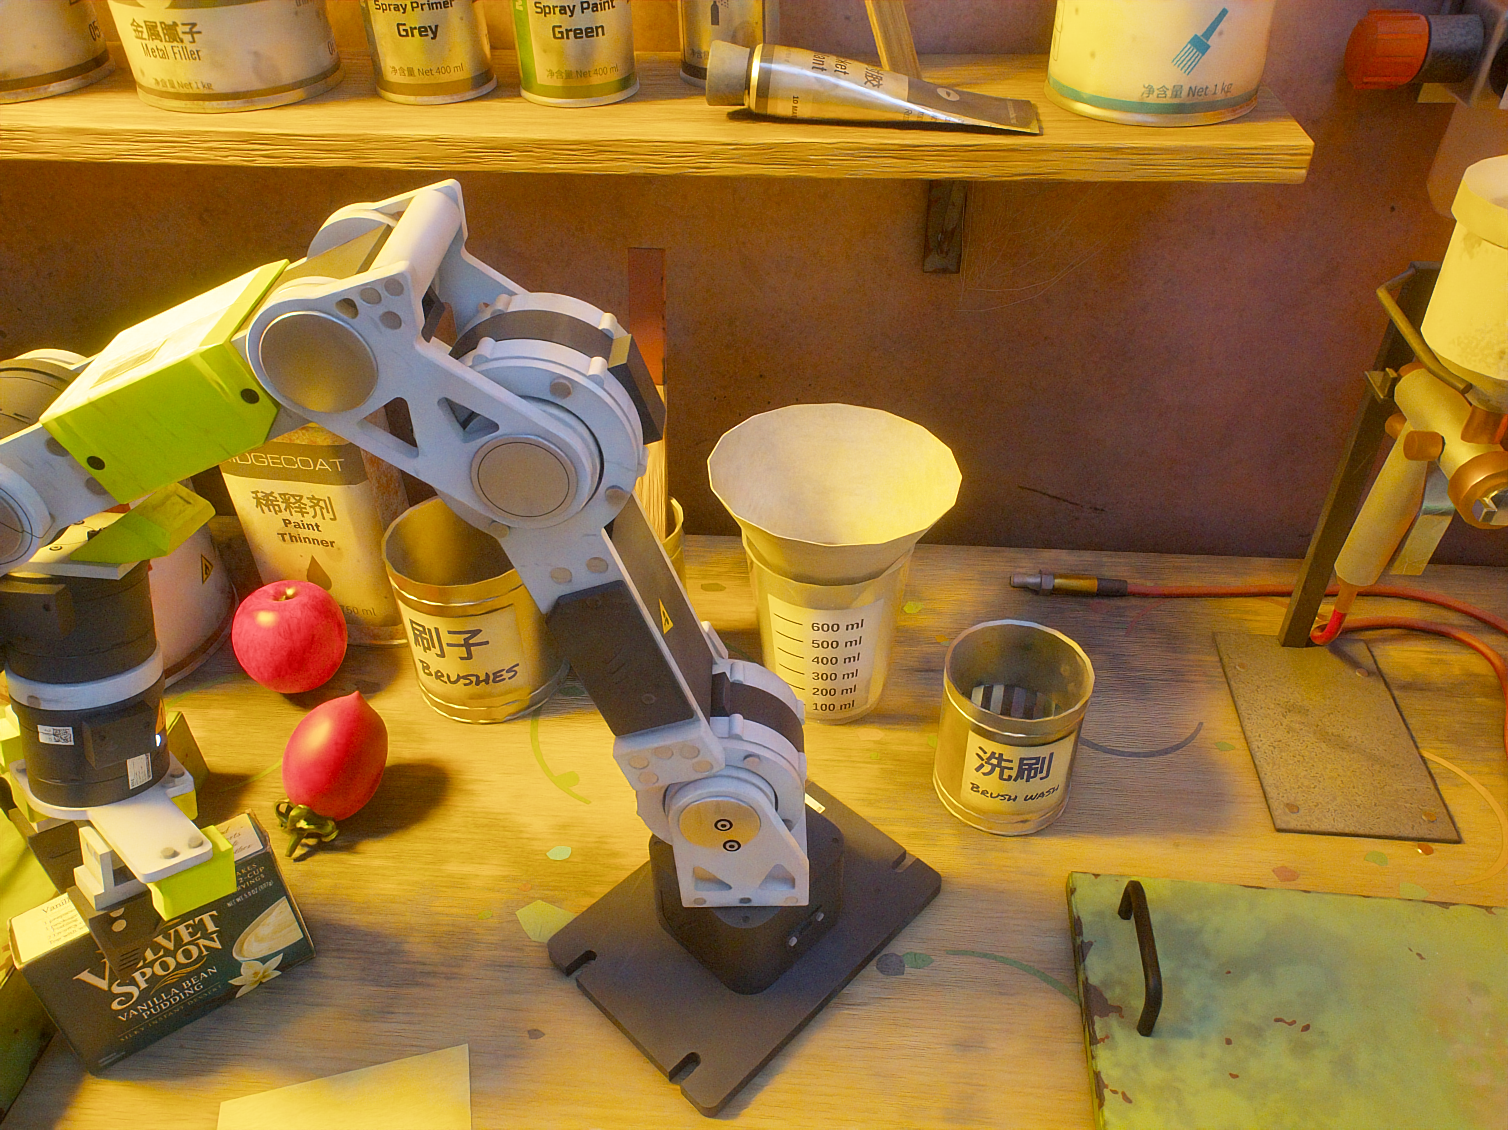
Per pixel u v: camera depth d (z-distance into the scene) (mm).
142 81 614
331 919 636
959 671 684
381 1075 566
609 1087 560
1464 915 613
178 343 394
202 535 789
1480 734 731
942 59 672
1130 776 707
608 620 454
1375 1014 569
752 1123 545
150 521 458
